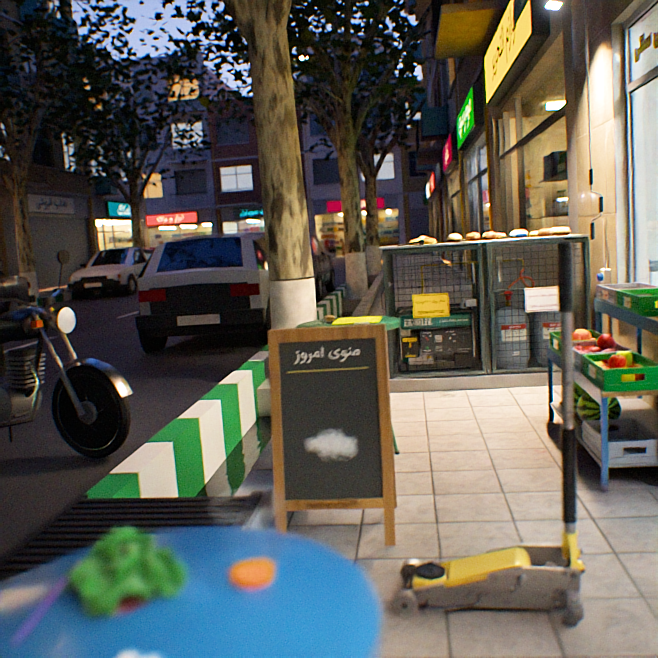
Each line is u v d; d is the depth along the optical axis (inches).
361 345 105.63
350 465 104.55
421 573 85.83
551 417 161.83
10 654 30.68
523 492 120.26
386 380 104.55
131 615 33.54
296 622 32.02
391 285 222.11
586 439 128.78
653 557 93.20
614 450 117.12
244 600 34.34
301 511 118.82
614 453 117.19
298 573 36.81
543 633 77.83
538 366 206.11
